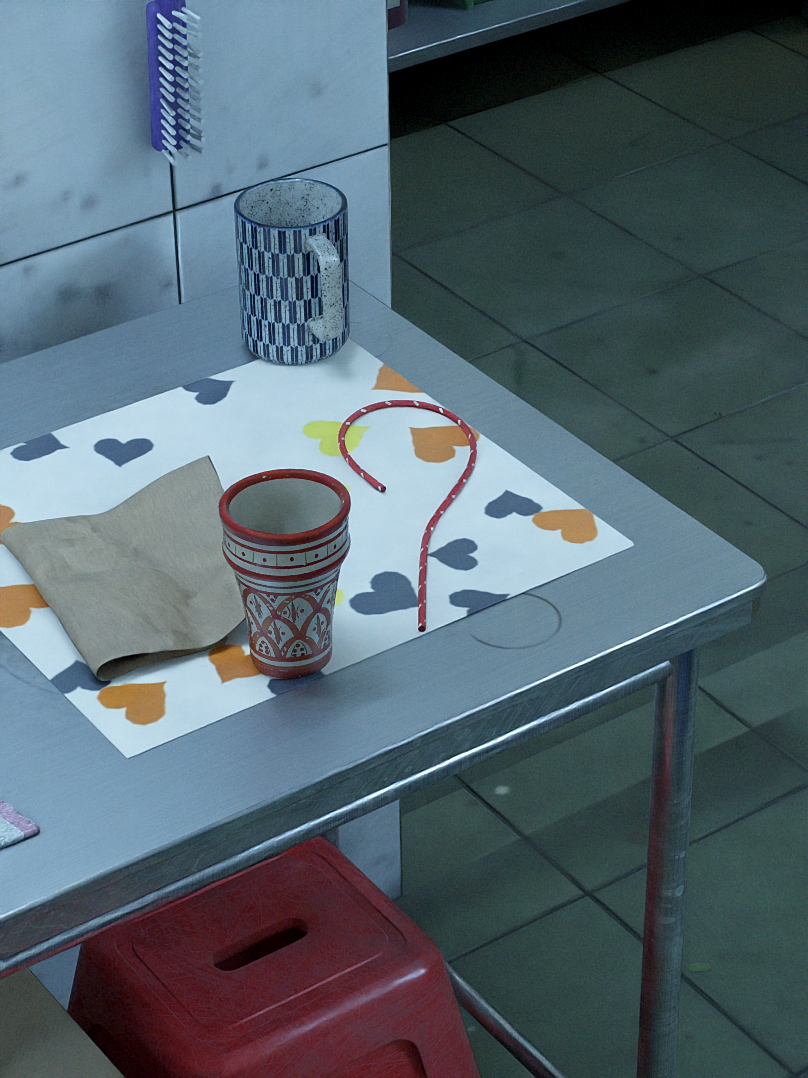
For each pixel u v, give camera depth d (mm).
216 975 1977
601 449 3300
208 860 1584
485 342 3522
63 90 1976
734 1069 2426
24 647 1714
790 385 3422
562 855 2673
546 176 3922
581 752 2808
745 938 2570
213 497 1803
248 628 1678
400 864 2602
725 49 4290
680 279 3658
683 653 1805
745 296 3616
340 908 2036
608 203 3849
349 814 1689
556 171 3935
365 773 1629
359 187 2183
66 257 2046
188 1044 1918
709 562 1786
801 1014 2483
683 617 1736
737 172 3925
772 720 2847
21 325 2051
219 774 1607
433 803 2742
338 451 1904
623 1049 2449
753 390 3413
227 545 1636
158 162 2055
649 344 3512
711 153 3978
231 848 1591
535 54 4282
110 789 1597
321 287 1940
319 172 2151
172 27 1964
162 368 2006
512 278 3666
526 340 3531
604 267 3689
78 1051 1852
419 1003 1987
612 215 3818
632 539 1810
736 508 3188
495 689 1674
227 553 1639
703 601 1749
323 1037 1943
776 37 4326
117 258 2075
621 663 1724
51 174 2003
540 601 1751
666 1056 2012
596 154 3980
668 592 1758
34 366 2011
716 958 2547
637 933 2578
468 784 2765
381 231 2218
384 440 1916
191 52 1981
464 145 4011
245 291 1985
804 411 3369
